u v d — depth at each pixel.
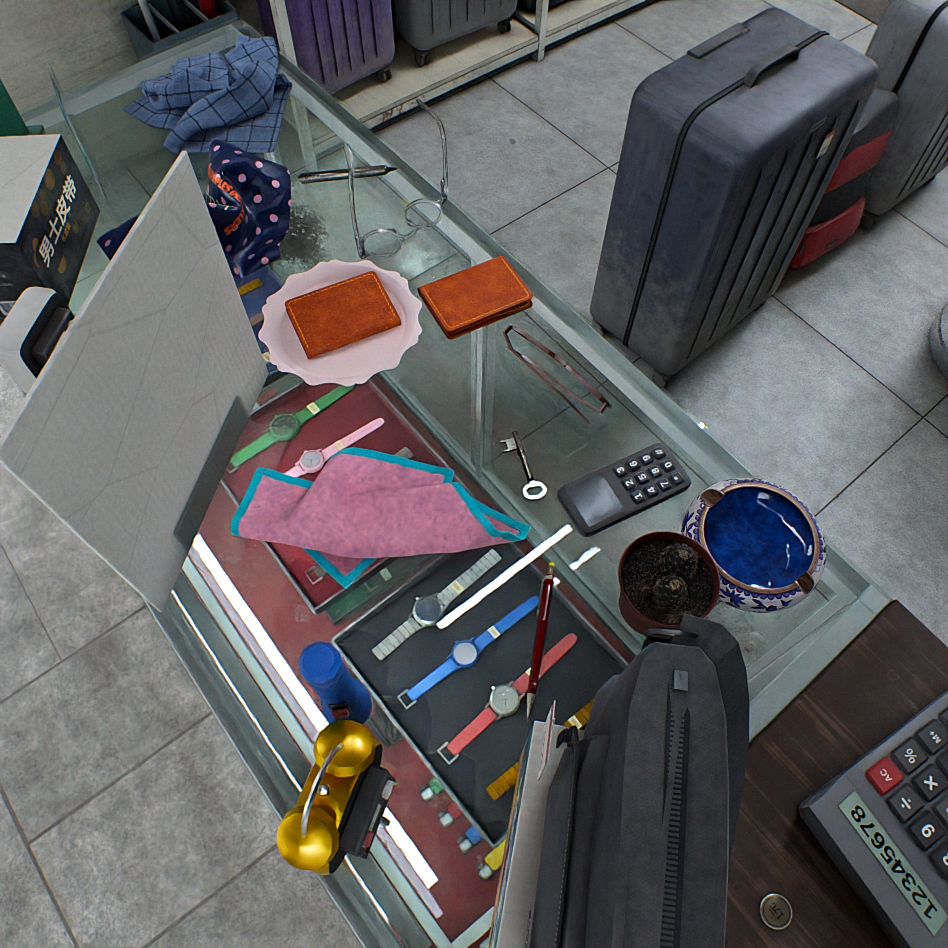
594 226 2.273
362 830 0.511
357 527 0.710
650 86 1.417
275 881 1.426
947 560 1.758
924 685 0.654
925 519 1.810
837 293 2.157
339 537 0.695
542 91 2.590
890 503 1.831
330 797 0.501
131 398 0.558
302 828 0.462
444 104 2.550
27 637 1.649
